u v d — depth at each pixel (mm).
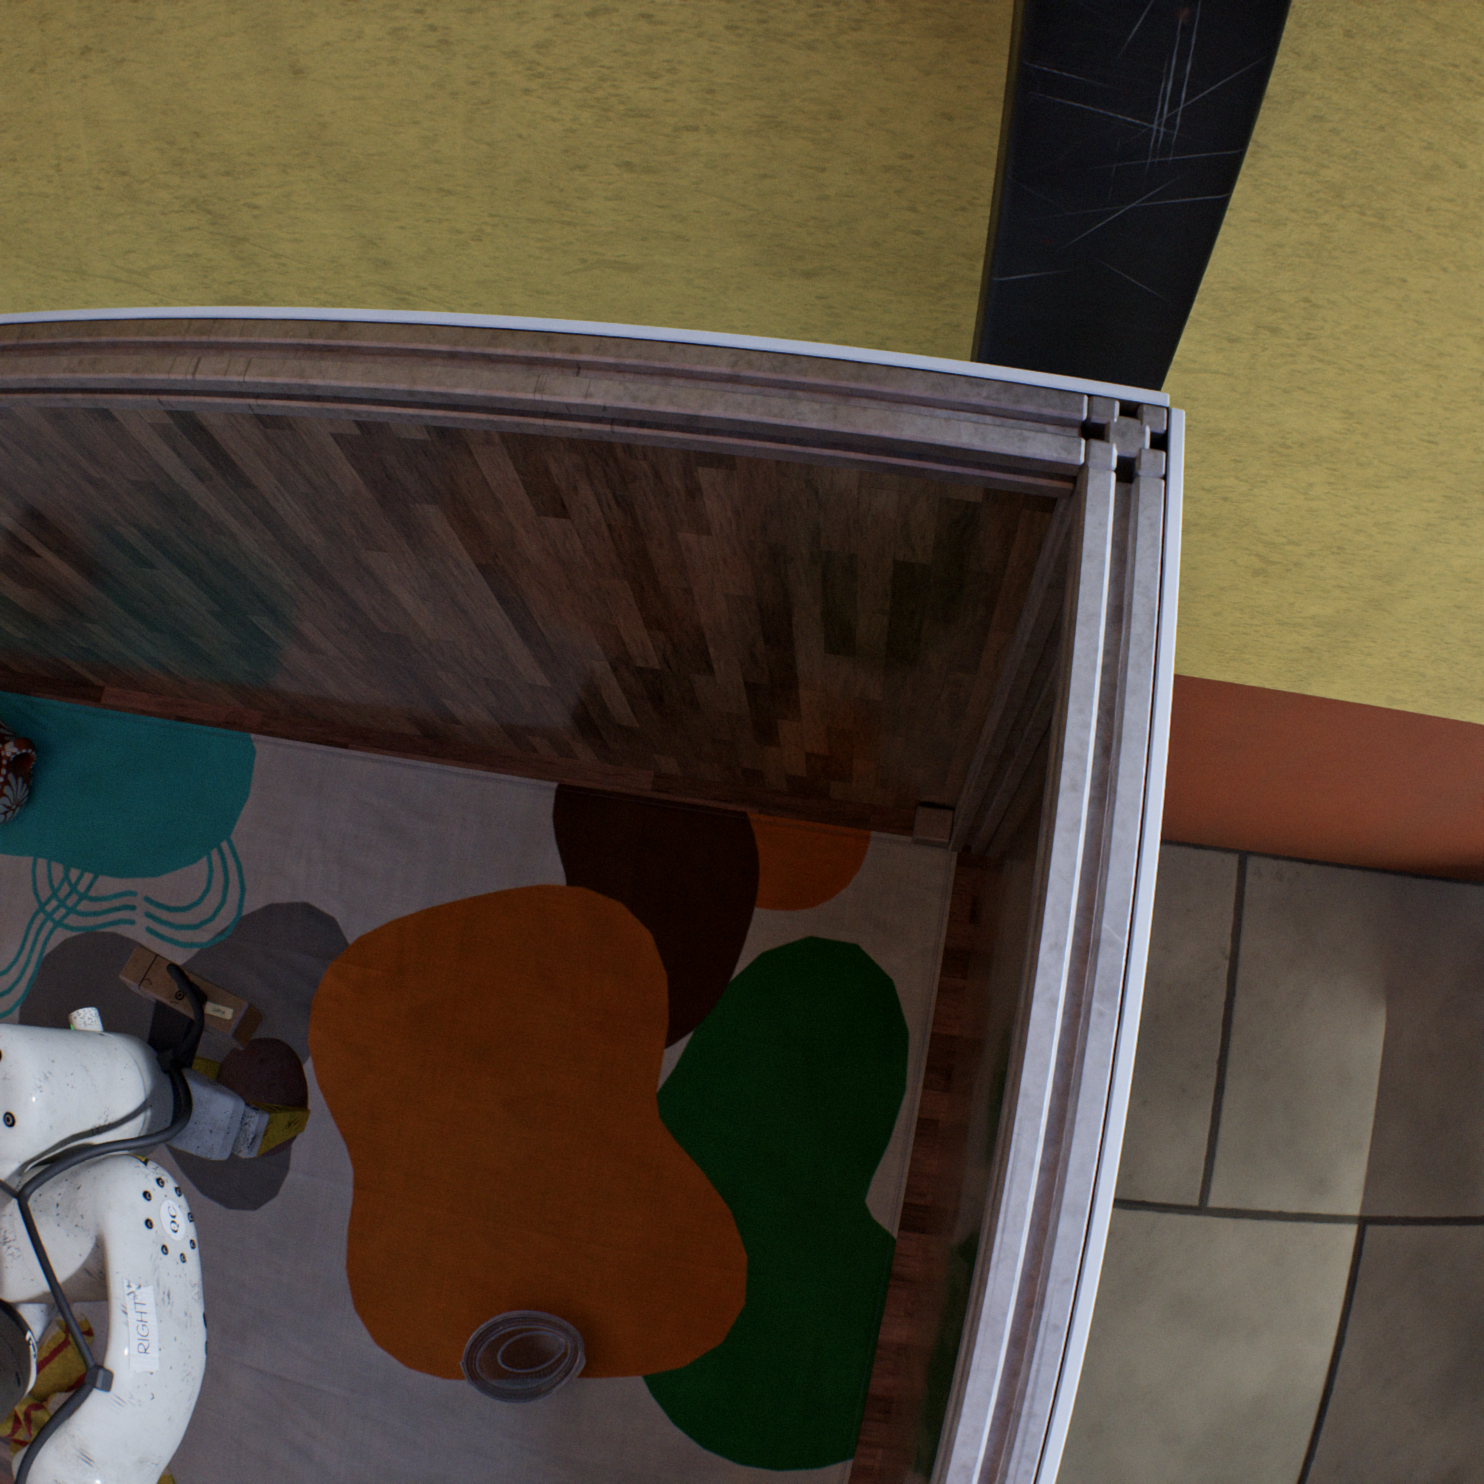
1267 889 1724
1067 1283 370
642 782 1101
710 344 471
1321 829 1582
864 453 473
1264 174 547
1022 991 416
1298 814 1537
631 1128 1020
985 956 897
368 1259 1004
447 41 556
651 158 631
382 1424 962
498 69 575
